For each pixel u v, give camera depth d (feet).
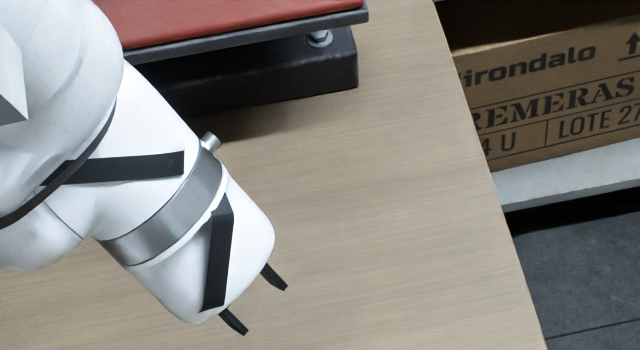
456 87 4.113
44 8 2.289
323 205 3.915
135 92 2.816
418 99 4.095
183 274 2.954
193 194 2.881
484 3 6.569
